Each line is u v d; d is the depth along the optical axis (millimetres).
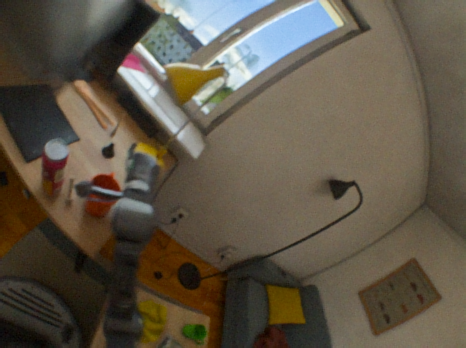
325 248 1309
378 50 488
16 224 279
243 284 1138
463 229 453
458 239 496
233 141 849
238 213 1101
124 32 298
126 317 198
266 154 879
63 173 190
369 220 1128
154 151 599
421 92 527
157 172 337
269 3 503
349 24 485
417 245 857
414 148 755
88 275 538
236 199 1041
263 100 732
